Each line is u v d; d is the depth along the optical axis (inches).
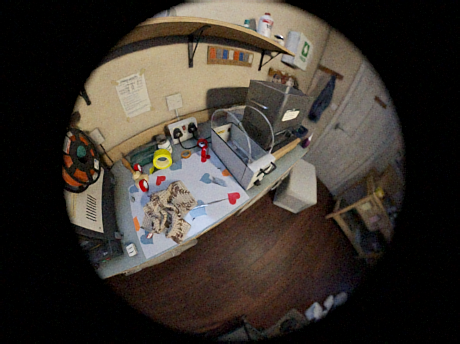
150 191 14.67
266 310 20.86
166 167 17.57
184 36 9.09
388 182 17.34
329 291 21.52
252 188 17.76
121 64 6.32
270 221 47.71
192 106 22.70
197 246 37.41
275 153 19.19
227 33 9.58
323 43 20.05
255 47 17.13
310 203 39.83
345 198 51.34
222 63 17.57
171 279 26.05
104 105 8.55
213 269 32.47
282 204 50.94
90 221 4.78
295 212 50.89
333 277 26.62
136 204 12.84
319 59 29.16
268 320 16.97
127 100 11.60
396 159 15.44
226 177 18.31
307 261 35.22
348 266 28.29
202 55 14.15
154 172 16.88
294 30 13.90
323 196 59.12
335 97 35.64
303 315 15.63
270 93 11.82
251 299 24.89
